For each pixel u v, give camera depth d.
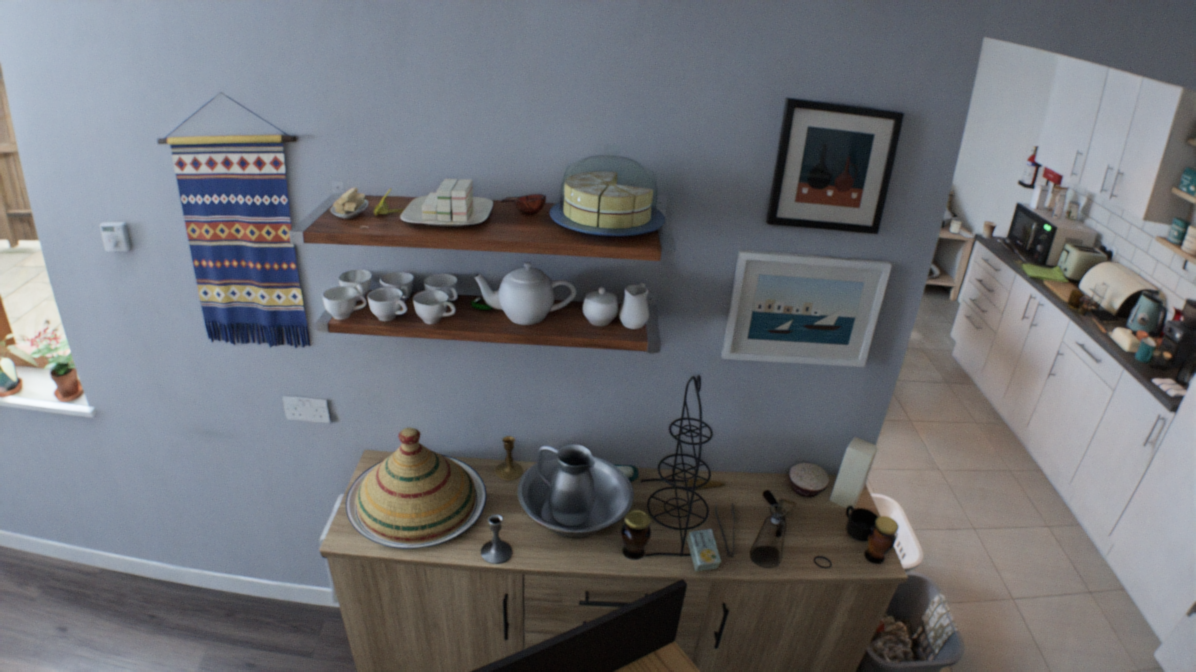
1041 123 4.212
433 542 1.777
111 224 1.717
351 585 1.799
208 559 2.400
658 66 1.546
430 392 1.996
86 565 2.456
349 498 1.874
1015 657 2.354
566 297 1.840
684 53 1.529
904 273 1.785
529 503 1.837
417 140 1.638
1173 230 2.841
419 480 1.787
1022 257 3.789
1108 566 2.769
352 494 1.896
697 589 1.772
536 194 1.643
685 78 1.558
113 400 2.045
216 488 2.214
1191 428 2.296
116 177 1.673
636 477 2.045
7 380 2.035
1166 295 3.043
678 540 1.846
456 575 1.762
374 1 1.474
